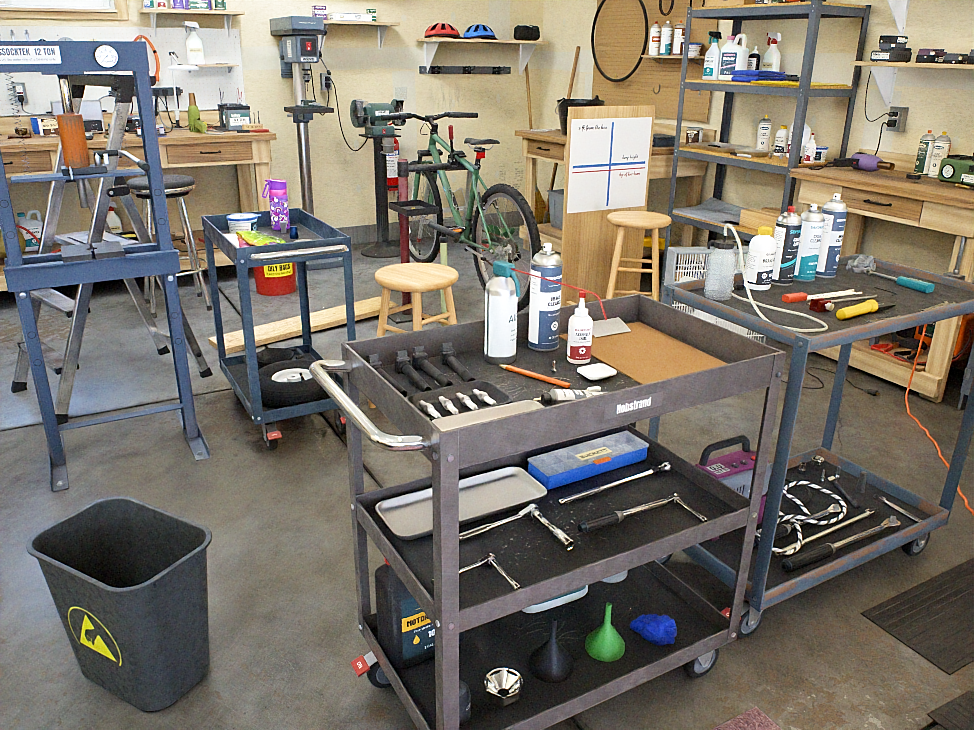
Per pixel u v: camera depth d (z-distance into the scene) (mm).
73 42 2335
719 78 4316
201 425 3061
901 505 2317
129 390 3365
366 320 4295
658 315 1822
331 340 3989
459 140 6153
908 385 3297
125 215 5133
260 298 4650
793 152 3831
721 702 1777
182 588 1665
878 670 1873
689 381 1410
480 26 5696
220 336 3239
